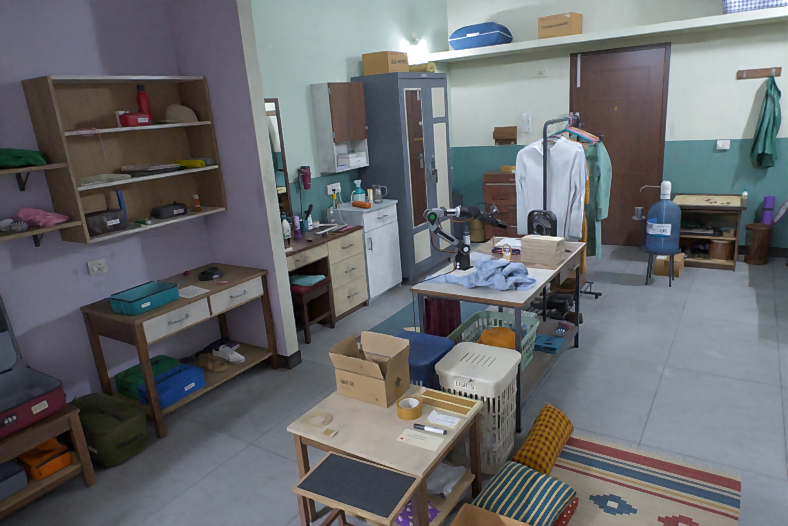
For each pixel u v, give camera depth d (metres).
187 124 3.286
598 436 2.743
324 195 4.821
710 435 2.684
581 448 2.655
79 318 3.111
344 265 4.437
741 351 3.492
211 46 3.278
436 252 5.572
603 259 5.620
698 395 3.036
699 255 5.190
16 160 2.587
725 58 5.061
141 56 3.280
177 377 3.180
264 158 3.357
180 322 3.047
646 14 5.304
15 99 2.743
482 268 2.797
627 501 2.290
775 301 4.231
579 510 2.261
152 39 3.330
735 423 2.763
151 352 3.519
